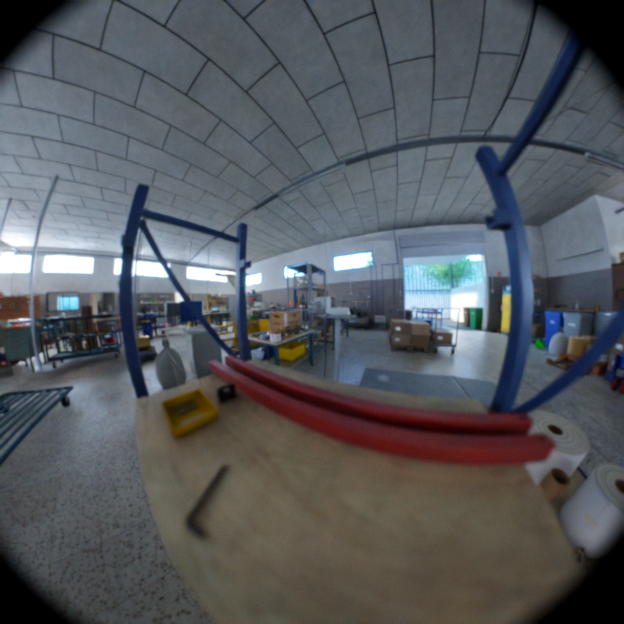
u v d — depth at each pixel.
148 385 1.253
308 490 0.121
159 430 0.175
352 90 0.727
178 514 0.056
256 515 0.082
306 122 1.279
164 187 1.963
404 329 2.555
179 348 2.925
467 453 0.092
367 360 2.344
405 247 4.354
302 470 0.153
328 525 0.073
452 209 2.668
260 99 0.861
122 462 0.319
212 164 1.839
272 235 5.417
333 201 3.380
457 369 1.469
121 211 1.974
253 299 8.727
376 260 5.121
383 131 1.265
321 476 0.142
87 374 0.929
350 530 0.064
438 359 1.929
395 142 1.408
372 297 5.323
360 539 0.051
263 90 0.740
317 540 0.056
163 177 1.704
